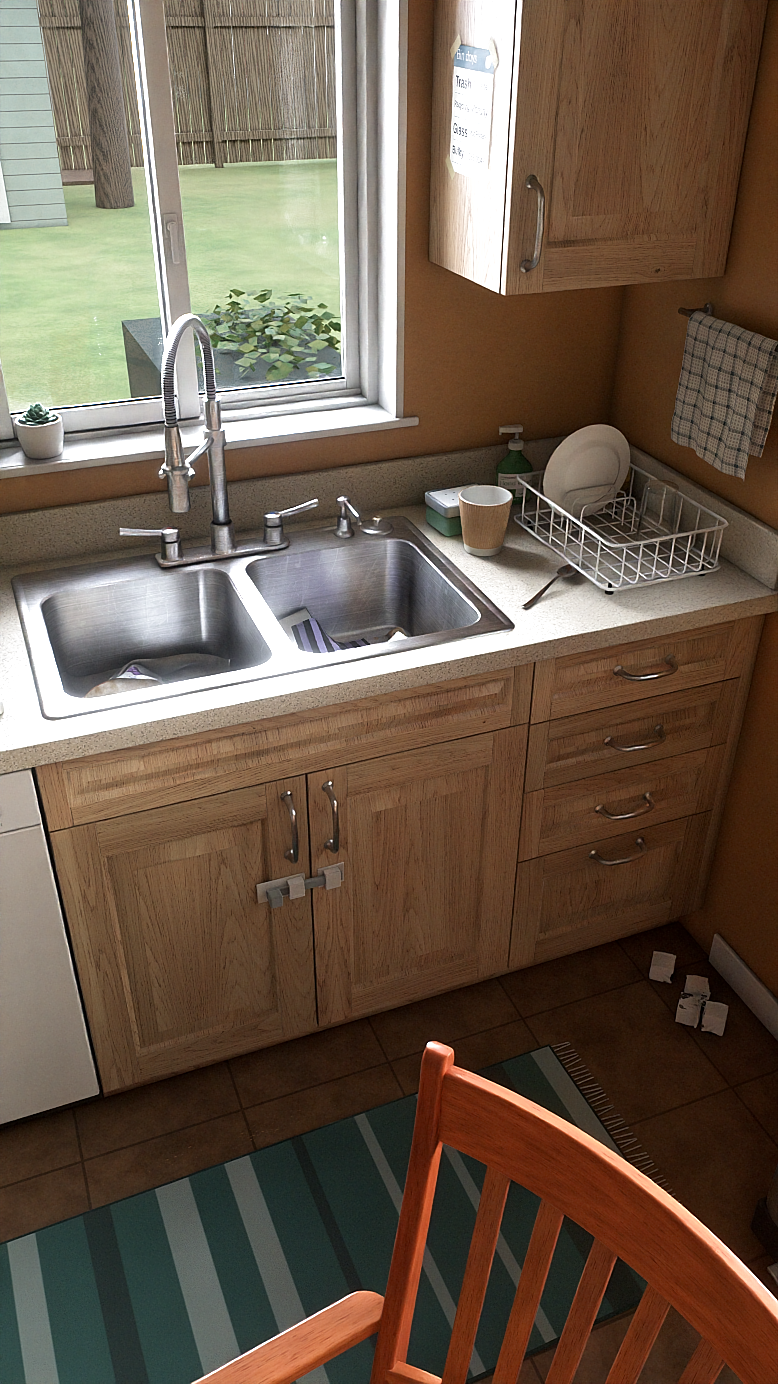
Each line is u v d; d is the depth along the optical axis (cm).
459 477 231.8
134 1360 171.6
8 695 167.2
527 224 177.4
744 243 189.9
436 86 190.3
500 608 191.7
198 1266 184.4
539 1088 214.8
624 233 185.4
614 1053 222.6
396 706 182.6
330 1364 171.2
